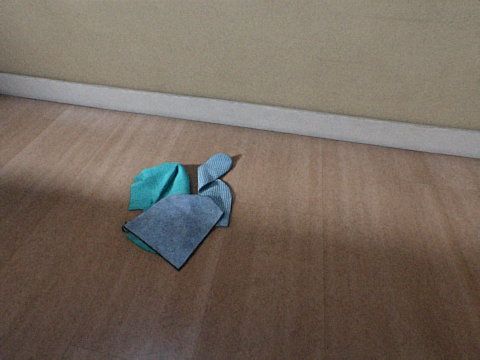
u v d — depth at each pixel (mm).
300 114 760
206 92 782
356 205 650
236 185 690
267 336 463
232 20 602
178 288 517
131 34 682
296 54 635
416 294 512
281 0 550
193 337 462
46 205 645
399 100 675
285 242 584
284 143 799
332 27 572
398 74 623
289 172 721
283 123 800
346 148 786
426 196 669
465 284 525
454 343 460
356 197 666
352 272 539
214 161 735
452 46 556
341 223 616
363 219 623
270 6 564
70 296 506
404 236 594
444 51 566
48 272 536
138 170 723
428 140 740
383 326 475
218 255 563
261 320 480
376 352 449
